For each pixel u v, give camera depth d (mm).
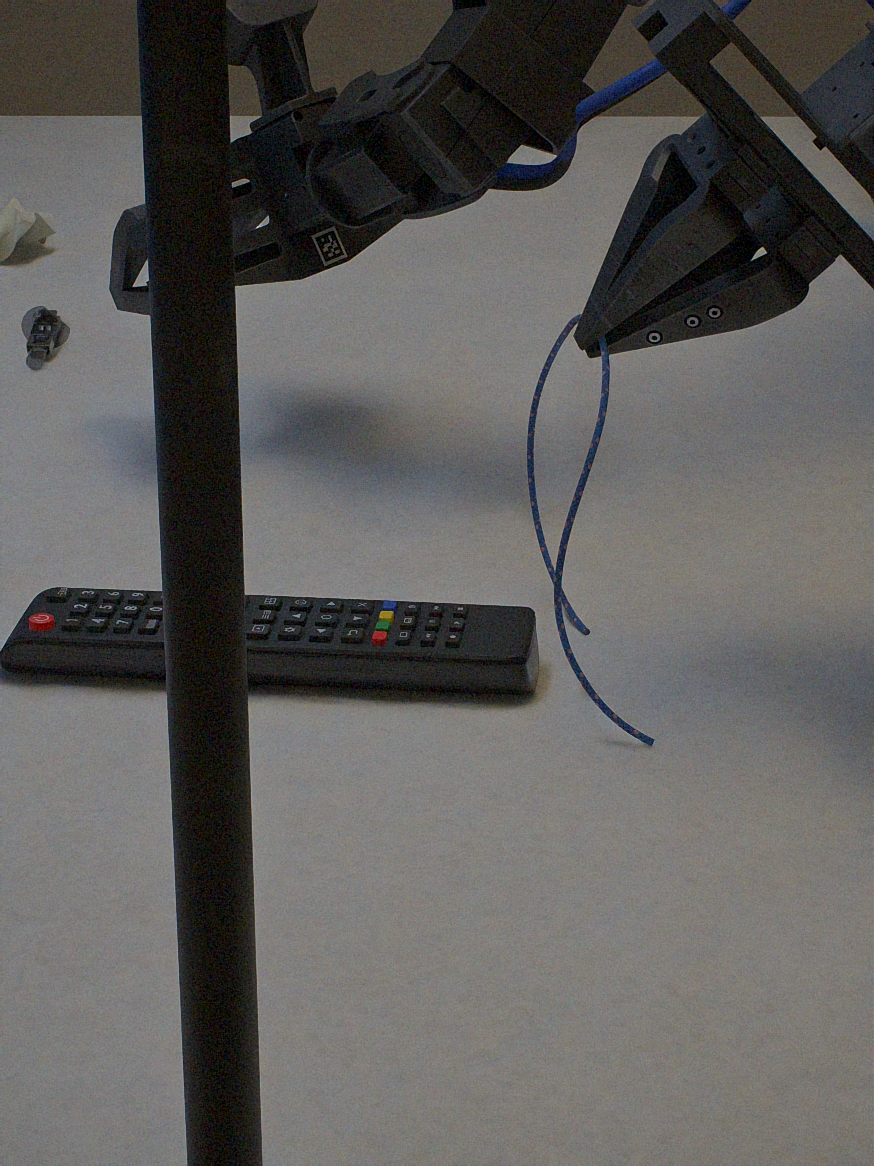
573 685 1013
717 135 943
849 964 827
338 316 1439
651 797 929
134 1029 794
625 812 919
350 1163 732
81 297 1472
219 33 553
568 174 1715
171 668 606
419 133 1104
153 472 1223
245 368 1359
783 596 1090
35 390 1329
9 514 1175
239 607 602
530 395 1320
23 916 855
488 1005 806
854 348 1386
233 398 584
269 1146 740
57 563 1124
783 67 2879
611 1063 777
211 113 557
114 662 1006
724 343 1394
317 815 918
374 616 1021
